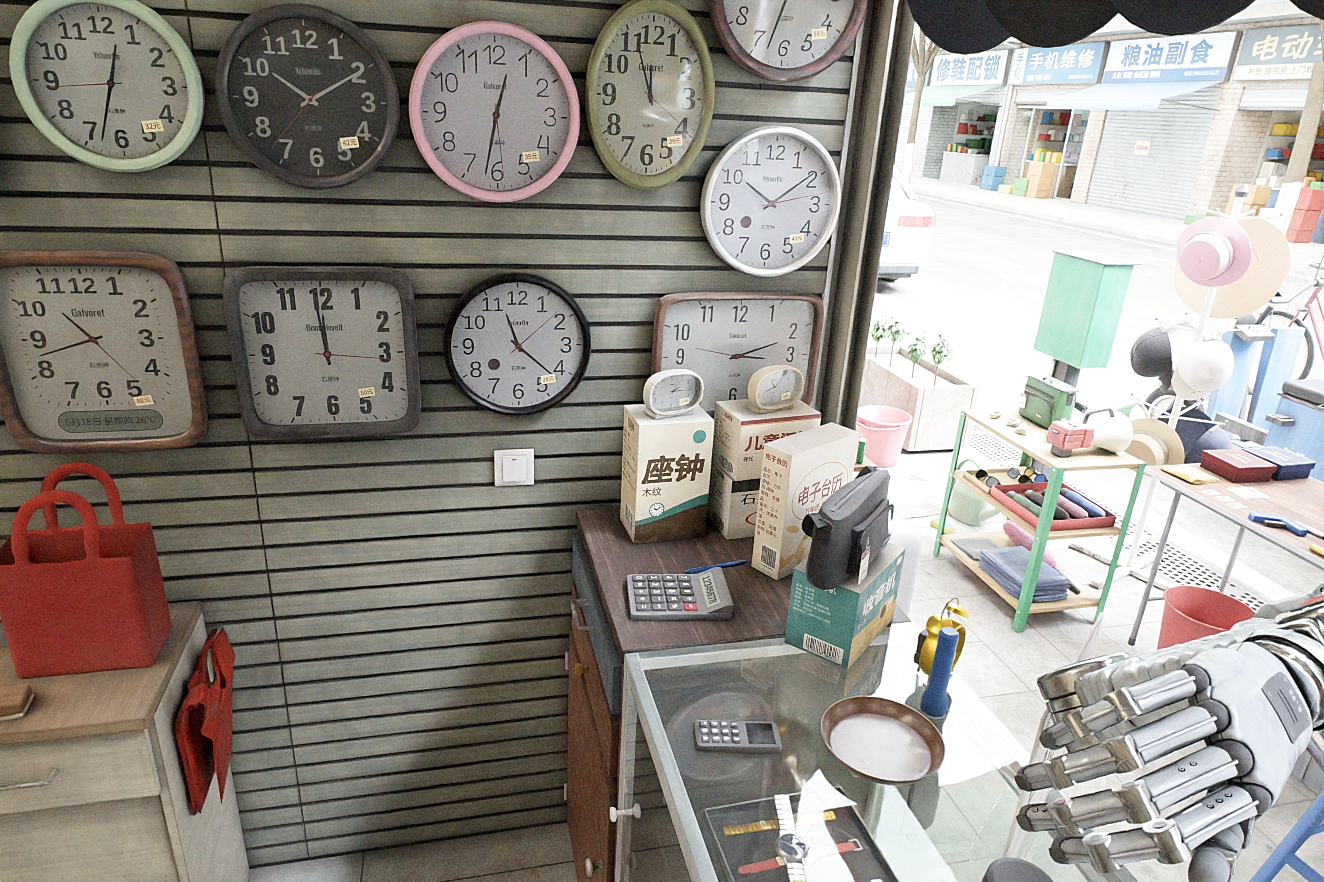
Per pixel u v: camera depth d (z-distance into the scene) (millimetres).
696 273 1782
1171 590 3082
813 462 1611
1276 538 2522
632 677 1367
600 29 1561
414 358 1661
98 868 1606
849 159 1785
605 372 1819
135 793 1527
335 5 1451
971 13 1026
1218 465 2947
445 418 1775
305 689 1943
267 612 1849
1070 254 3739
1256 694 493
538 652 2053
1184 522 4259
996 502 3368
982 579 3463
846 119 1729
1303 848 2335
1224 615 3062
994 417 3459
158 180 1490
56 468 1549
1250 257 3063
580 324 1715
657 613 1506
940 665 1267
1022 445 3191
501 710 2093
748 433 1718
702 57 1573
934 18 1033
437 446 1795
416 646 1968
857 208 1774
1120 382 6573
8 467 1613
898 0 1652
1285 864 2100
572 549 1976
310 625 1885
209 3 1409
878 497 1418
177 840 1607
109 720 1447
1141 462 3086
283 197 1554
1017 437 3270
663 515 1761
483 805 2194
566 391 1763
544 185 1595
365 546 1843
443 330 1705
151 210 1505
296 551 1811
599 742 1665
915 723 1264
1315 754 563
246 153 1461
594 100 1558
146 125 1414
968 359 6992
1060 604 3278
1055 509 3212
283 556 1809
